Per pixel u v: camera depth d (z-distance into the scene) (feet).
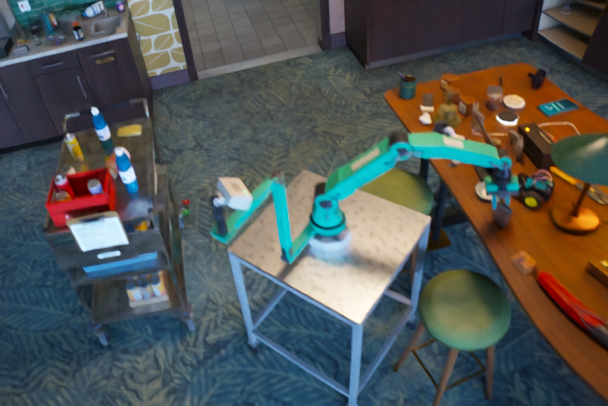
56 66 13.055
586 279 4.686
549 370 6.631
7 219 12.500
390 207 6.583
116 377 8.436
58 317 9.728
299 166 11.384
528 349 6.889
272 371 7.850
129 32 13.154
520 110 6.808
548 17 12.297
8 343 9.530
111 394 8.214
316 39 15.745
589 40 11.650
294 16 17.383
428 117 7.135
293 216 6.879
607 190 5.417
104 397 8.200
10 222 12.377
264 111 13.401
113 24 13.590
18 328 9.756
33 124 14.156
